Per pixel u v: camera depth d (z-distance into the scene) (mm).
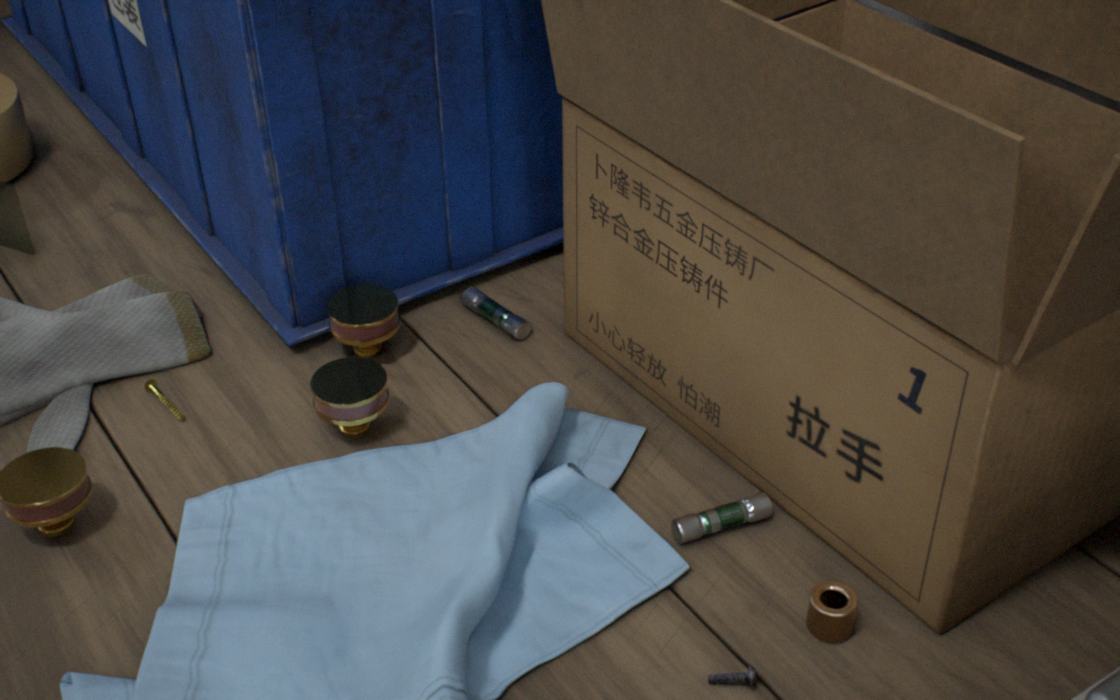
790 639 643
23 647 643
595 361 814
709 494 722
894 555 649
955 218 519
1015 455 596
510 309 858
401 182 814
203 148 853
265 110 735
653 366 764
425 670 584
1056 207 770
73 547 694
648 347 761
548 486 674
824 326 627
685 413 755
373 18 746
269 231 790
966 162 498
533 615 652
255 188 783
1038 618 655
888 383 606
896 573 653
